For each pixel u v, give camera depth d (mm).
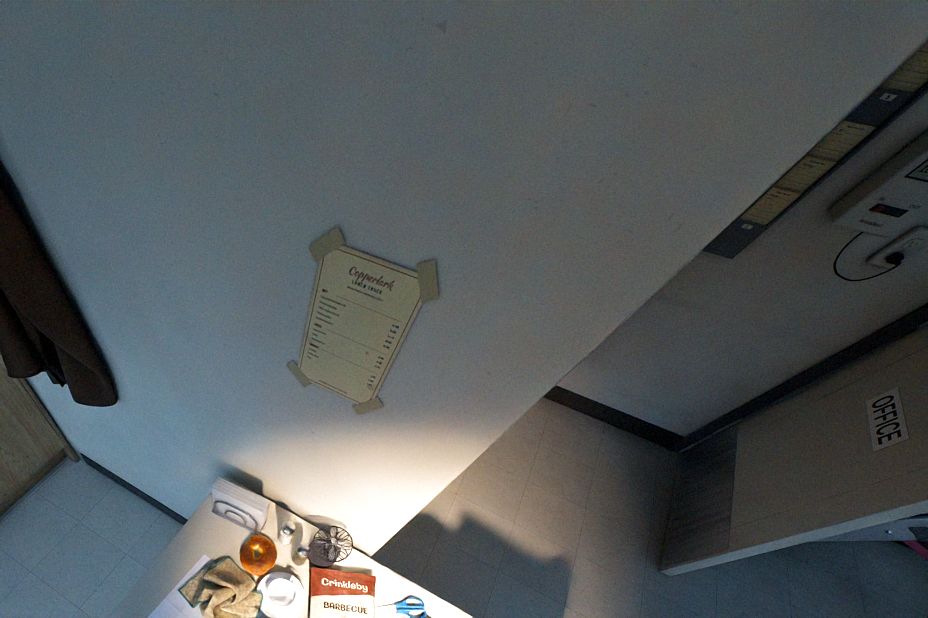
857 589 1738
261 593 869
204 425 935
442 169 335
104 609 1575
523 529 1829
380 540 885
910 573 1787
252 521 933
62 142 535
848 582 1753
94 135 499
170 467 1296
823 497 1309
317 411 667
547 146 292
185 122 424
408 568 1711
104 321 828
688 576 1740
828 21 204
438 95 303
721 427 1902
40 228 707
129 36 390
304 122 364
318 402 648
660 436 2084
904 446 1190
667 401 1948
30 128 547
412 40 289
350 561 943
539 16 251
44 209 661
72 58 439
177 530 1762
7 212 655
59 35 428
